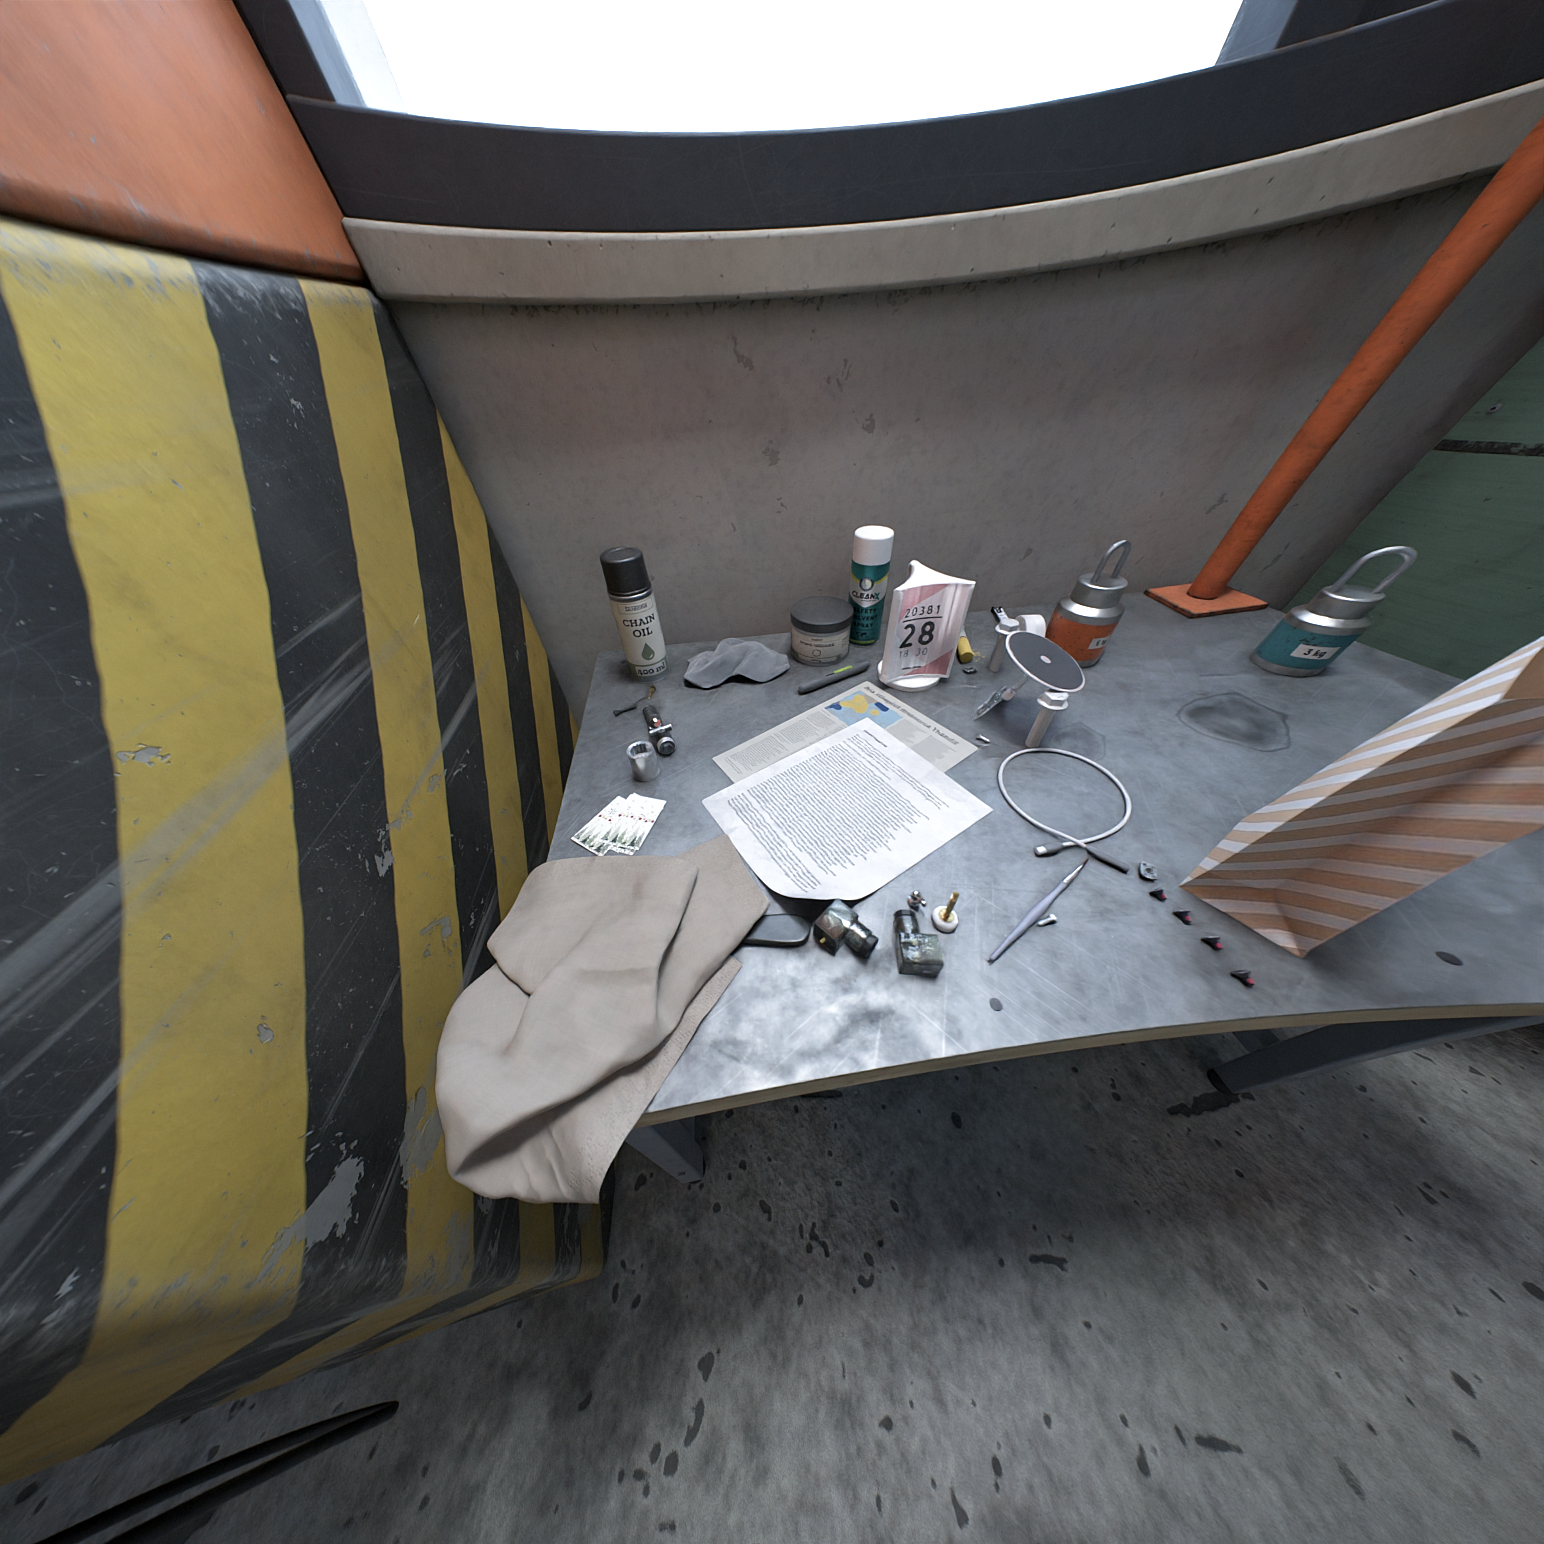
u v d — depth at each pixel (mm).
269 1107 322
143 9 387
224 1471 580
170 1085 278
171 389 328
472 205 527
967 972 413
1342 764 410
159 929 277
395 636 476
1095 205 580
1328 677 702
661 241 540
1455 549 819
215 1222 297
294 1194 336
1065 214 579
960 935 438
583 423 660
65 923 248
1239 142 591
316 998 354
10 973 234
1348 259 689
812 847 514
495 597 697
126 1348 278
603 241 535
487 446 664
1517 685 363
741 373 647
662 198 537
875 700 708
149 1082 271
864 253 568
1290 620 689
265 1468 468
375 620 453
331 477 432
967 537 845
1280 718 643
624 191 531
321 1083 354
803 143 529
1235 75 563
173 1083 279
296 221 463
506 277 544
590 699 742
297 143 490
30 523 259
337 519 430
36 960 240
